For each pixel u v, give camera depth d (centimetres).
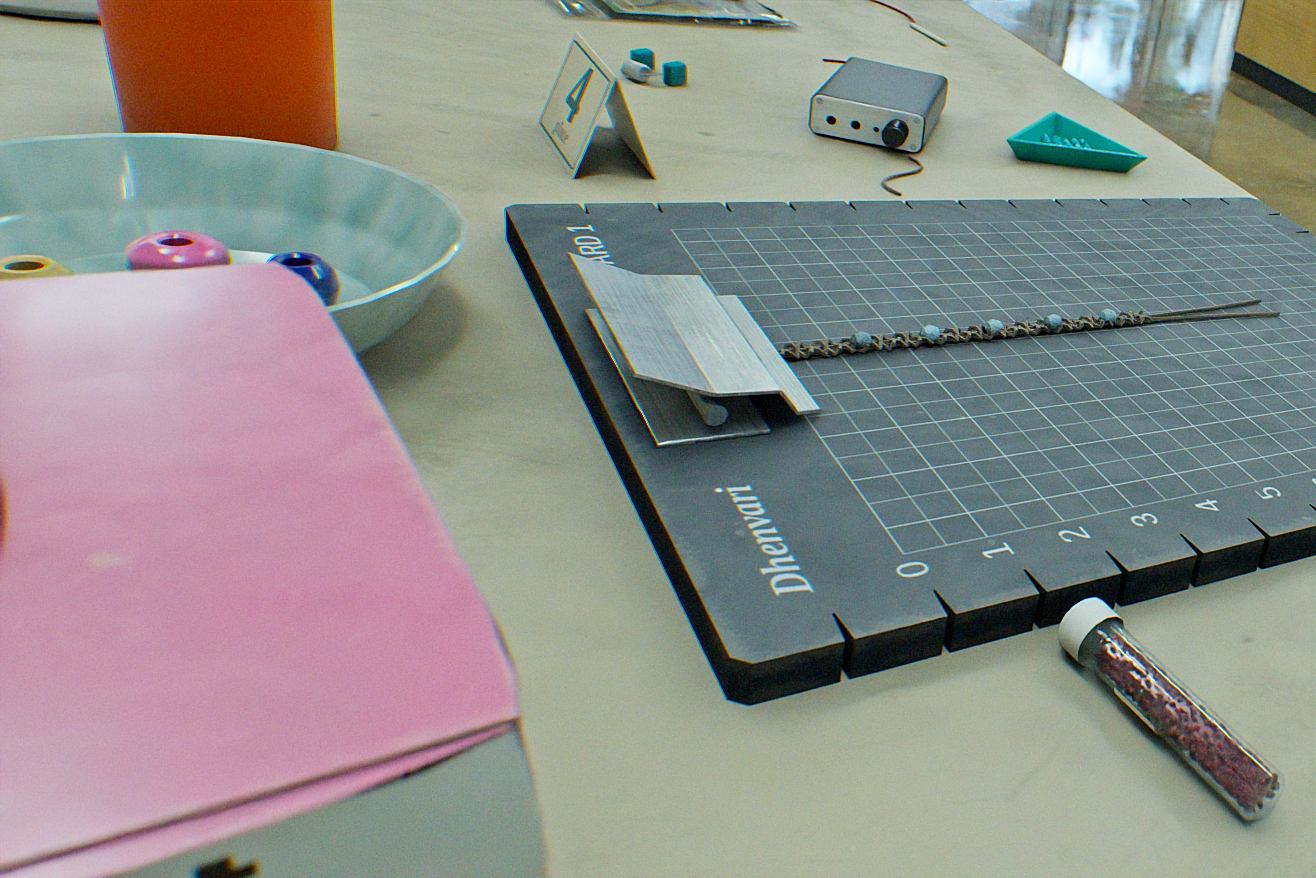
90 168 38.5
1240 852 28.1
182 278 16.8
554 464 35.0
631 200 52.7
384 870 11.0
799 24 86.6
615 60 69.5
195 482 13.2
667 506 32.5
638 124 61.2
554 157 55.0
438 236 39.8
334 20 64.4
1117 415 42.9
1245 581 37.9
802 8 91.1
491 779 11.4
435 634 12.1
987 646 32.4
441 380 37.4
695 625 30.2
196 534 12.6
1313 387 48.9
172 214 39.9
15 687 10.5
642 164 56.6
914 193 61.7
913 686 30.4
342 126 52.5
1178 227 62.6
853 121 65.7
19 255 36.6
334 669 11.4
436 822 11.1
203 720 10.6
